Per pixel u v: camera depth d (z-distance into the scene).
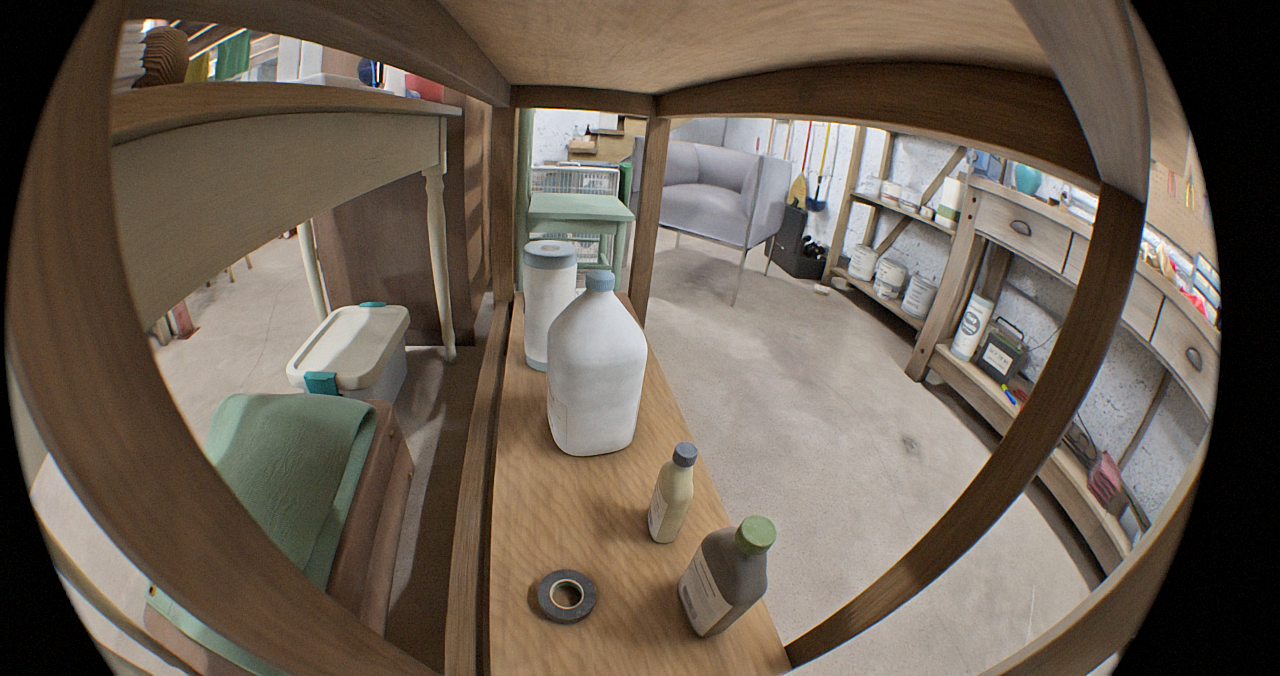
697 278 2.049
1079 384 0.089
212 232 0.172
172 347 0.894
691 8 0.245
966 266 1.006
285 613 0.061
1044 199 0.822
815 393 1.180
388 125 0.506
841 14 0.175
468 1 0.236
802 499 0.785
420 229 1.036
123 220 0.073
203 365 0.874
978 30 0.096
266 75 2.263
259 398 0.492
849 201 1.943
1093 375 0.078
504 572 0.410
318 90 0.244
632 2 0.248
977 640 0.323
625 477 0.581
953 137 0.188
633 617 0.372
